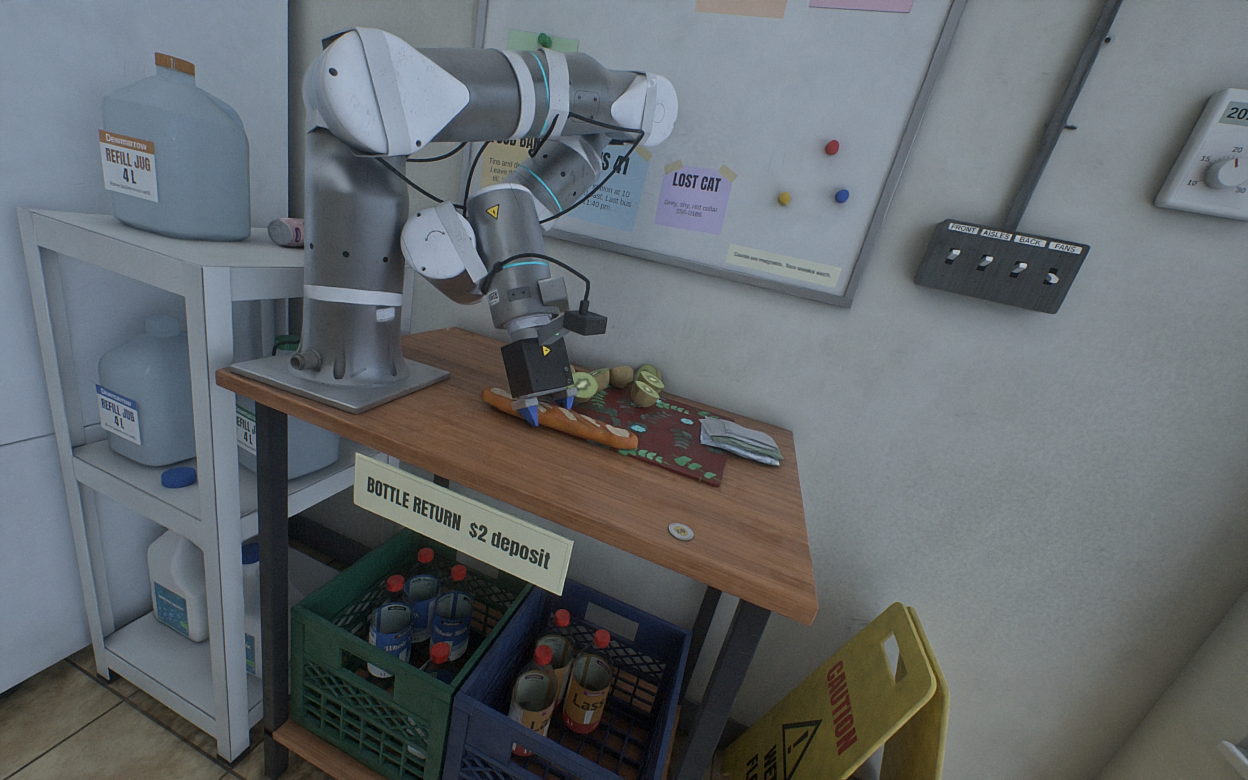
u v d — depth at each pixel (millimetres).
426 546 1101
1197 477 736
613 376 880
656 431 746
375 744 819
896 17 712
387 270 630
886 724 728
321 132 569
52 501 880
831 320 850
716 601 988
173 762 894
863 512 911
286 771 919
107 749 891
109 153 702
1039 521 820
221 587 773
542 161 740
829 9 735
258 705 932
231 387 624
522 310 631
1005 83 699
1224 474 725
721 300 902
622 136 748
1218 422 713
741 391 931
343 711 818
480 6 899
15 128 710
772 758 944
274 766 887
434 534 564
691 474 629
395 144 518
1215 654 763
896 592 928
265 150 1047
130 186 709
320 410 584
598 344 1005
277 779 904
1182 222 674
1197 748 748
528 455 590
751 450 738
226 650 818
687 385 964
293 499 863
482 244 642
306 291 616
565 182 752
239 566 793
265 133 1036
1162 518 763
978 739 945
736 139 819
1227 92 613
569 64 627
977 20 692
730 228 856
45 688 962
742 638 502
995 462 820
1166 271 691
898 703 731
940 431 836
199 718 904
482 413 678
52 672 992
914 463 862
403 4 965
